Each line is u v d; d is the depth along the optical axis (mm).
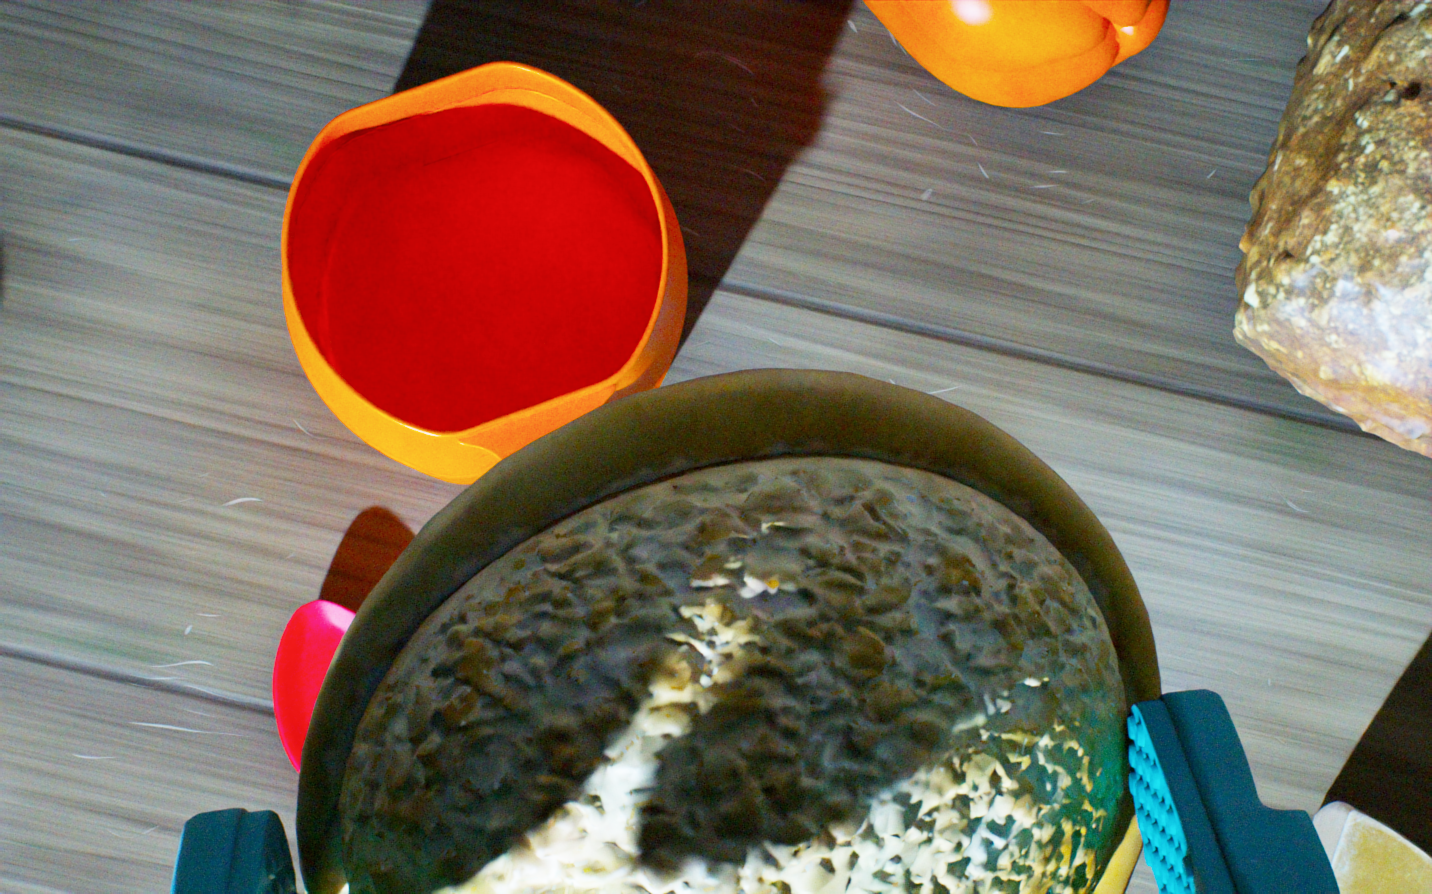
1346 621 612
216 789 592
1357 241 566
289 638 588
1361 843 572
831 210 625
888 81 632
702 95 629
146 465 605
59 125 620
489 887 278
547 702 275
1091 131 632
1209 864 269
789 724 274
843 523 281
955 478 293
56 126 620
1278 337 585
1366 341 572
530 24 630
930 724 279
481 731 277
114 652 597
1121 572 302
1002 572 287
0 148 618
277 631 600
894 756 278
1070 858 295
